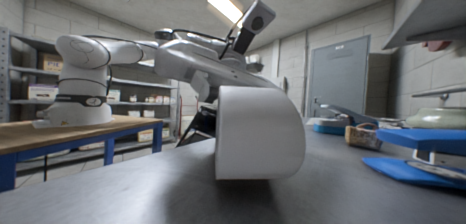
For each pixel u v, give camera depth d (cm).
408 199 7.6
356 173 10.4
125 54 44.4
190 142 147.6
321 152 14.9
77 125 35.5
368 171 10.8
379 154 14.9
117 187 7.8
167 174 9.4
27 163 97.3
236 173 6.3
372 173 10.5
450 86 50.3
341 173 10.4
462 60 46.0
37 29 115.5
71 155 113.3
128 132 38.8
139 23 161.9
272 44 198.7
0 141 21.8
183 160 11.7
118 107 161.7
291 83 174.3
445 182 8.4
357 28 126.6
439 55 56.7
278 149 5.9
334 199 7.4
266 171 6.3
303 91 158.7
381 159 11.9
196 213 6.2
